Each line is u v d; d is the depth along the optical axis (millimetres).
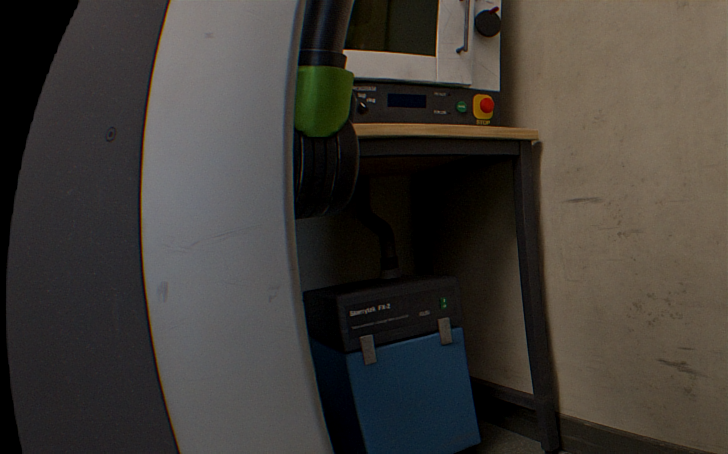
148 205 86
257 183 121
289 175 132
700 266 966
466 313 1475
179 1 75
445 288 1102
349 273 1320
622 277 1082
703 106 900
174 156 92
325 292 990
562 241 1171
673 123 944
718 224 928
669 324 1031
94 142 60
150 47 71
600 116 1044
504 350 1384
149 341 88
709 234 942
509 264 1305
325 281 1255
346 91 363
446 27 935
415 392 1047
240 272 119
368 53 799
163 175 90
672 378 1051
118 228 75
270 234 127
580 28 1036
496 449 1291
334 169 369
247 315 121
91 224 65
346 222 1298
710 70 877
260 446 124
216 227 110
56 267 51
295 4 117
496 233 1319
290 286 135
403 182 1447
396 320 1001
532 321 1183
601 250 1104
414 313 1038
